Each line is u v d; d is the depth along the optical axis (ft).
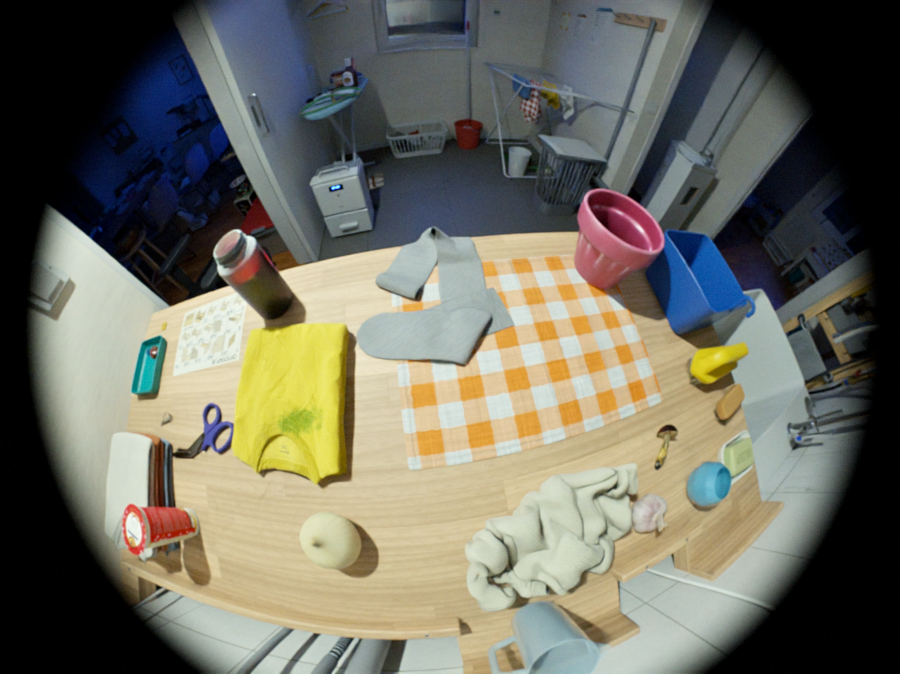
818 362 1.350
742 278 5.655
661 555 0.643
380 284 1.309
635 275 1.427
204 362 1.129
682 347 1.206
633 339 1.224
